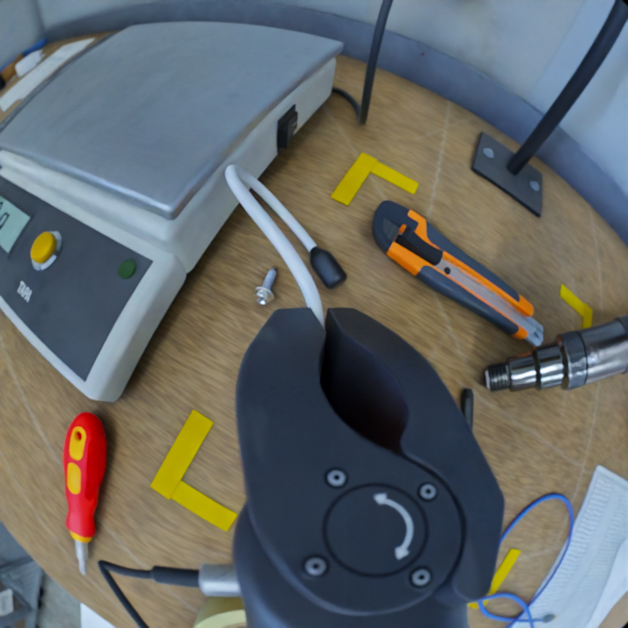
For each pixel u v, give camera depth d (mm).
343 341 123
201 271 215
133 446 176
